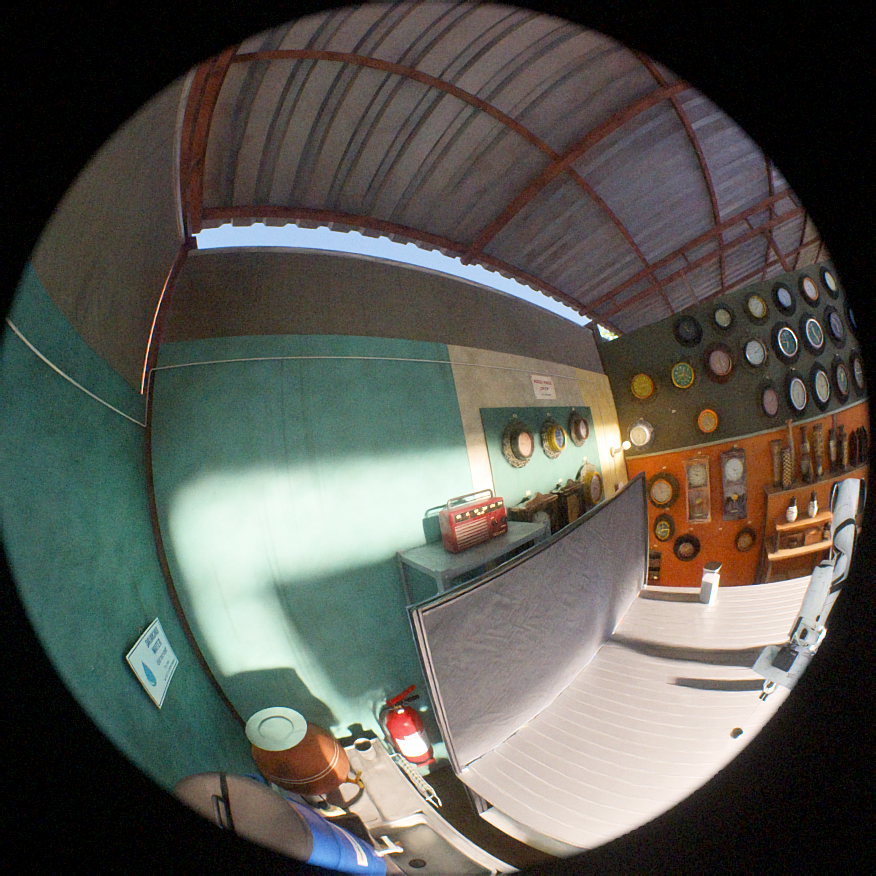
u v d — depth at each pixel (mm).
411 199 1097
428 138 709
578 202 1126
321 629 736
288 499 781
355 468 916
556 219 1305
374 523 914
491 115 555
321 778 251
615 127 430
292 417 831
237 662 544
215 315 733
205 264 701
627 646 772
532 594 647
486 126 643
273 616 667
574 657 728
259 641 614
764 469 940
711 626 541
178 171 283
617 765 205
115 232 171
